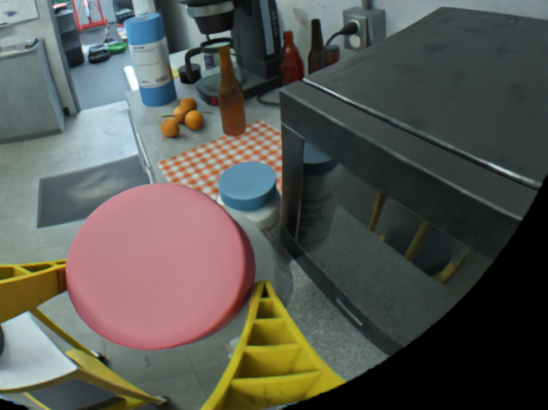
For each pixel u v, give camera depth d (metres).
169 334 0.051
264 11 0.828
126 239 0.087
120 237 0.088
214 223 0.081
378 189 0.159
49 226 1.399
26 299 0.060
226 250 0.071
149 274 0.072
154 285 0.068
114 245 0.086
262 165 0.316
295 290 0.243
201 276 0.067
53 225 1.406
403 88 0.213
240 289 0.058
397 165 0.143
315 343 0.140
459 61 0.206
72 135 2.532
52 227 1.391
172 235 0.083
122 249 0.084
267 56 0.839
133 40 0.916
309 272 0.247
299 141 0.269
